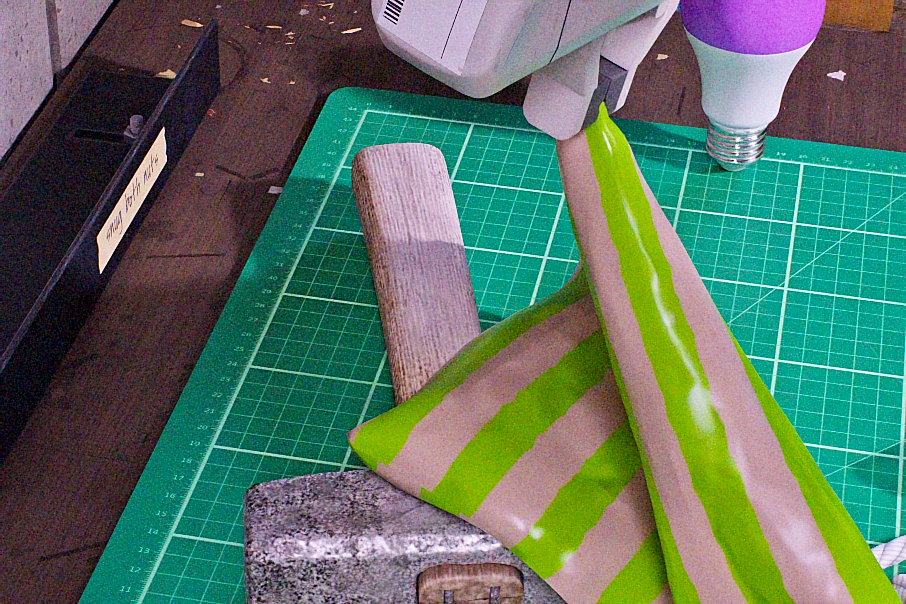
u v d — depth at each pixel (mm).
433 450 692
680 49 1064
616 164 640
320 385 833
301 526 703
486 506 687
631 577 695
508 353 742
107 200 874
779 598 623
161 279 894
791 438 642
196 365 841
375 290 855
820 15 910
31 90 1000
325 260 902
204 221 930
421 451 693
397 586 706
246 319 867
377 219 868
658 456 638
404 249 849
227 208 939
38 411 822
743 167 962
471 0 524
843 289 893
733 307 881
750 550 624
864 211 942
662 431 635
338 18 1082
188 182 955
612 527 697
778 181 960
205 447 801
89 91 1011
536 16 538
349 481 721
